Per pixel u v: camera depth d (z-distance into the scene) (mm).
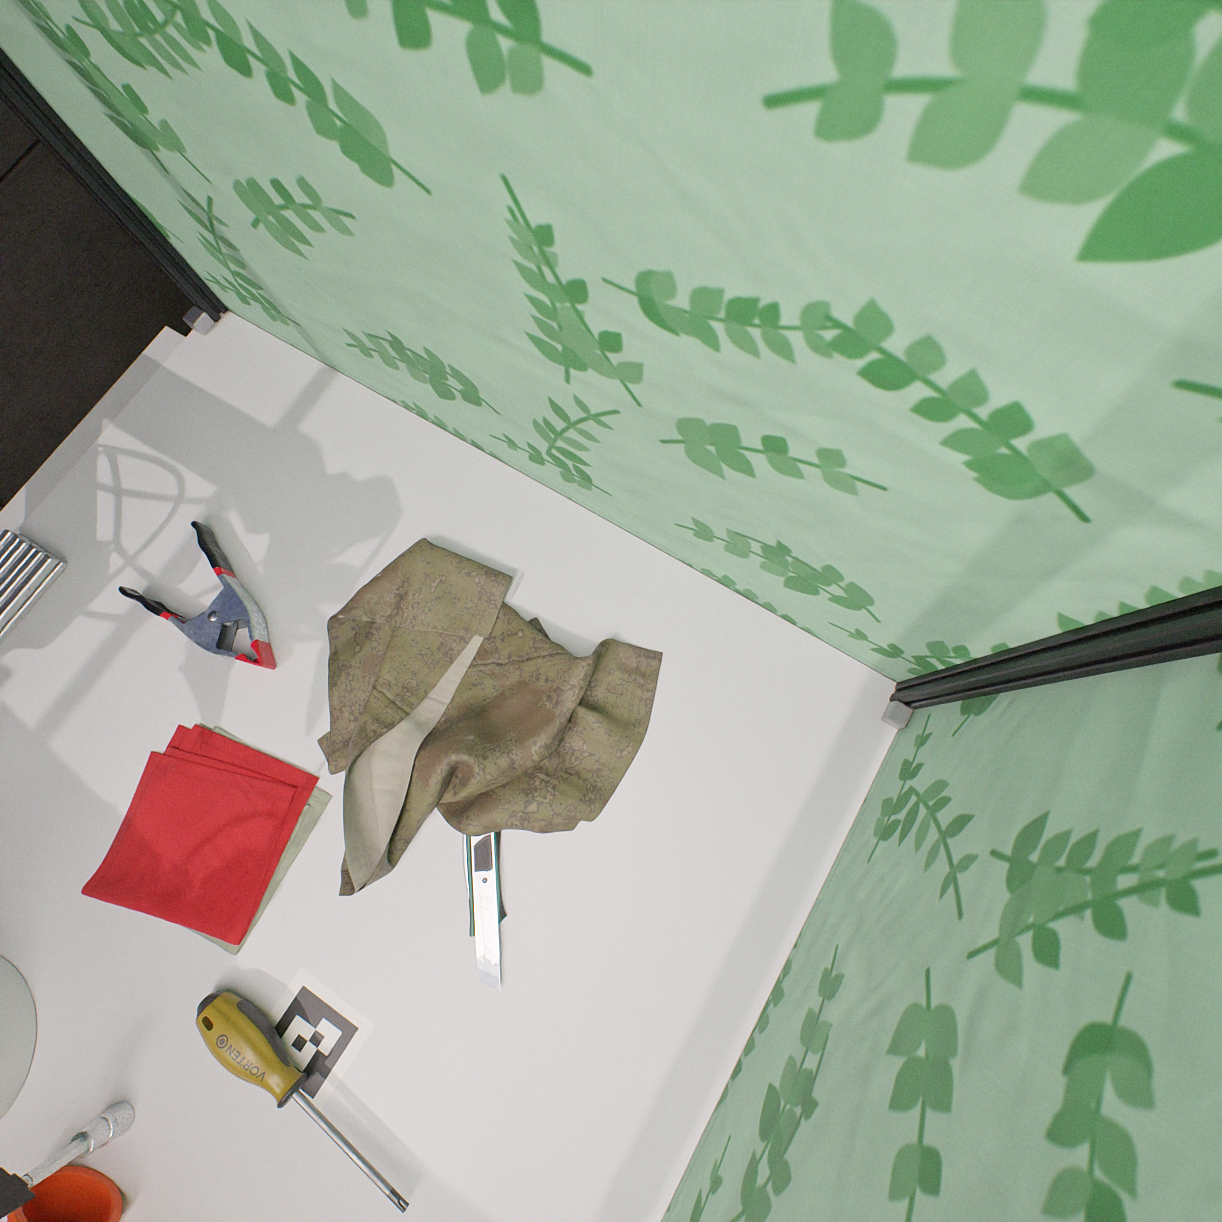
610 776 553
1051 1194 212
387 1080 500
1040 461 255
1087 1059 226
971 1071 273
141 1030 510
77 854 543
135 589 601
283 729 568
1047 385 223
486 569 583
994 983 288
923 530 343
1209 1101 183
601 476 526
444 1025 510
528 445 553
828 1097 361
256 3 266
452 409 576
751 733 565
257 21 275
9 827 549
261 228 456
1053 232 179
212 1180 485
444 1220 478
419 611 577
